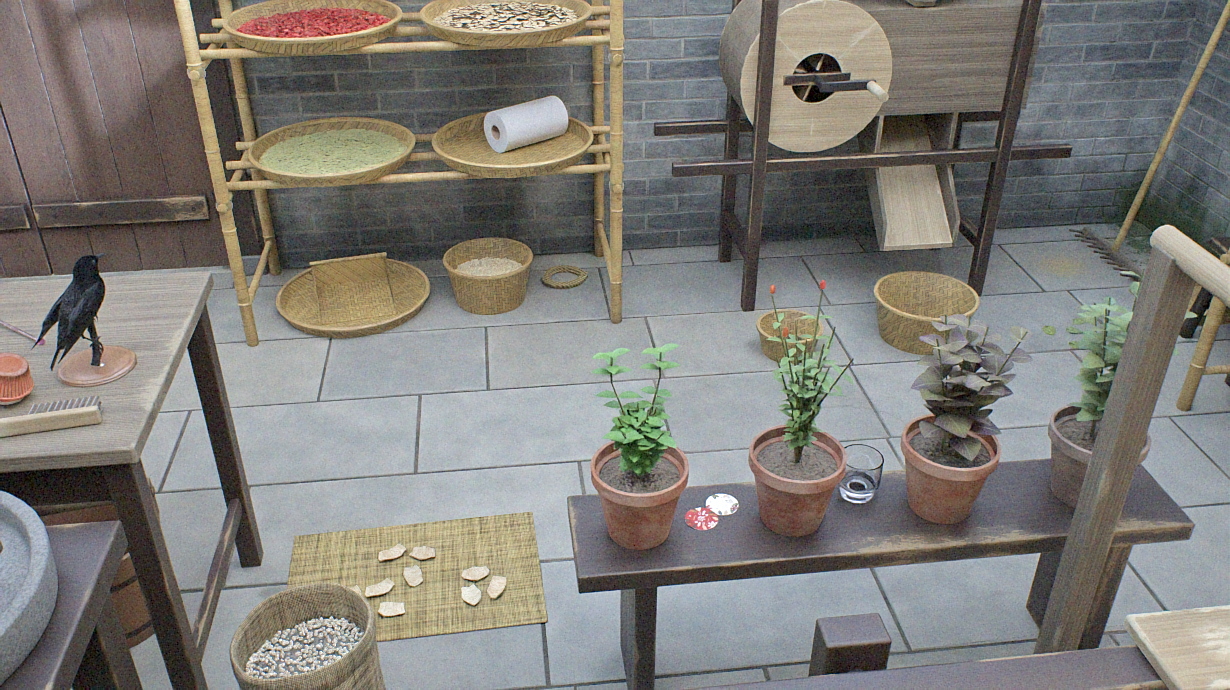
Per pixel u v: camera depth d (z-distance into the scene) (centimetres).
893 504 194.5
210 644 218.6
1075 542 178.0
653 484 180.3
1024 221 389.5
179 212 346.9
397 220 360.1
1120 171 383.7
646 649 190.9
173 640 180.1
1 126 328.8
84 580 147.4
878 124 314.2
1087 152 377.8
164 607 176.1
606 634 220.5
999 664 154.3
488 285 328.2
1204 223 358.2
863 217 380.7
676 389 299.3
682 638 219.5
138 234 352.3
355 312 335.9
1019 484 199.3
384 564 238.1
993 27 302.4
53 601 141.7
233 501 226.9
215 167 290.1
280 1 311.6
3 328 187.6
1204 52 332.9
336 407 292.2
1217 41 330.1
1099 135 374.9
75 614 141.9
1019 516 191.5
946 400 179.4
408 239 364.2
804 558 182.5
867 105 310.0
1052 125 370.7
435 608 226.4
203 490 262.2
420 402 294.9
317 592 192.3
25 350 181.1
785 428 191.1
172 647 180.9
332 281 351.6
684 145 358.2
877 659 156.0
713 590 231.3
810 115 309.6
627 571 179.7
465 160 313.8
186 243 355.9
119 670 163.2
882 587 232.4
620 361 312.2
